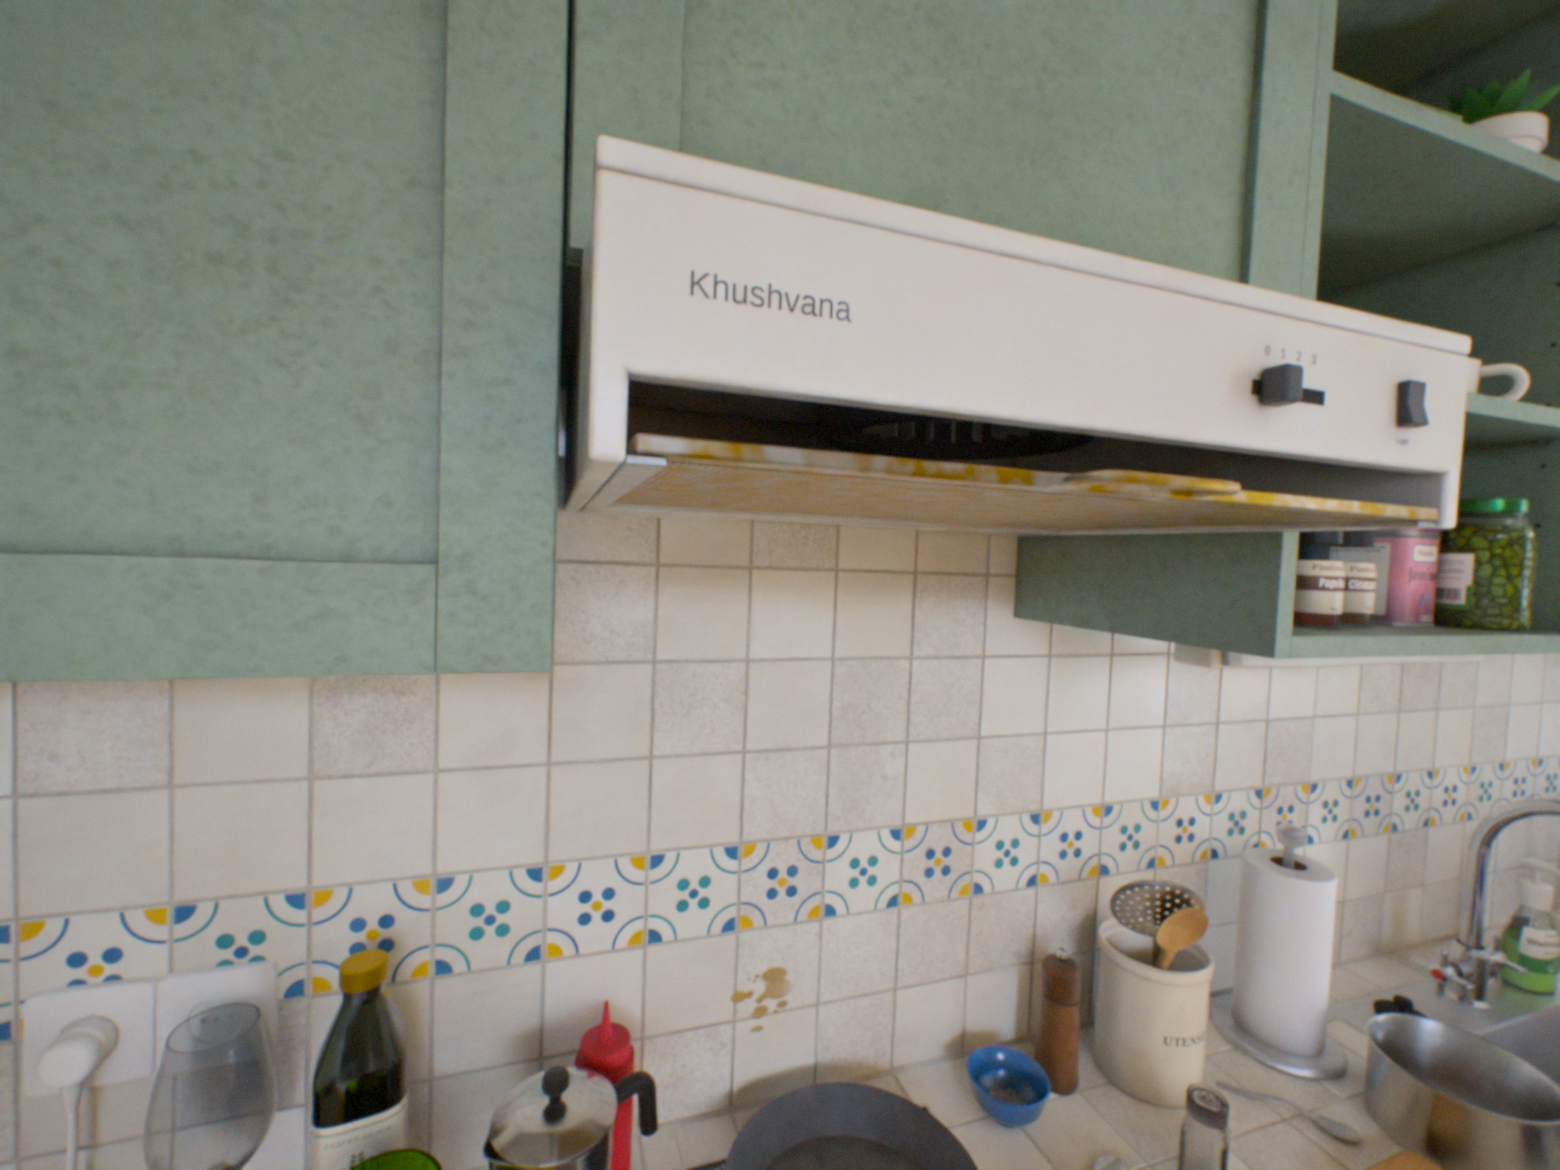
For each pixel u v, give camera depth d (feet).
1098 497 1.152
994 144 1.424
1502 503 2.249
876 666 2.552
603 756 2.238
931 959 2.701
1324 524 1.530
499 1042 2.179
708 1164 2.213
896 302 0.944
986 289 0.990
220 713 1.889
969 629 2.677
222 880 1.911
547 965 2.215
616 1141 1.960
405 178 1.078
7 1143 1.786
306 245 1.039
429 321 1.099
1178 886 2.380
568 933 2.230
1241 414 1.169
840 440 1.748
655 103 1.171
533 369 1.130
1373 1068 2.536
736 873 2.411
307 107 1.031
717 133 1.235
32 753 1.760
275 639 1.032
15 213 0.929
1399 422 1.306
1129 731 2.976
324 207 1.044
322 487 1.063
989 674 2.720
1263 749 3.257
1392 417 1.299
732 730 2.379
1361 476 1.508
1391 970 3.489
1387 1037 2.695
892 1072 2.657
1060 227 1.490
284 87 1.020
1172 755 3.067
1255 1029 2.871
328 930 2.003
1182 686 3.065
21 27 0.921
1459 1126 2.275
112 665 0.969
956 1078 2.647
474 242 1.091
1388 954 3.634
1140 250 1.565
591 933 2.257
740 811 2.414
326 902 1.996
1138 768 3.005
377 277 1.072
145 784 1.842
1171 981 2.507
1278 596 1.748
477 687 2.101
